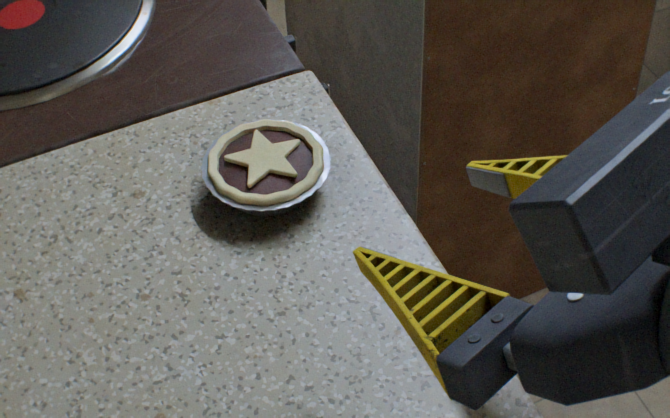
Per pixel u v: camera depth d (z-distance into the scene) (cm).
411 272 38.4
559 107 130.5
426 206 132.3
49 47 63.4
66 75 61.4
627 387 31.3
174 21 66.2
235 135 54.1
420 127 120.8
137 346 47.0
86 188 54.5
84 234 52.1
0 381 45.6
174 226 52.4
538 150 135.0
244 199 50.8
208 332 47.6
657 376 31.2
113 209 53.4
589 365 30.9
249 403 44.8
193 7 67.2
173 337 47.4
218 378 45.7
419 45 112.4
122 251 51.3
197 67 62.6
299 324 47.8
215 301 48.9
